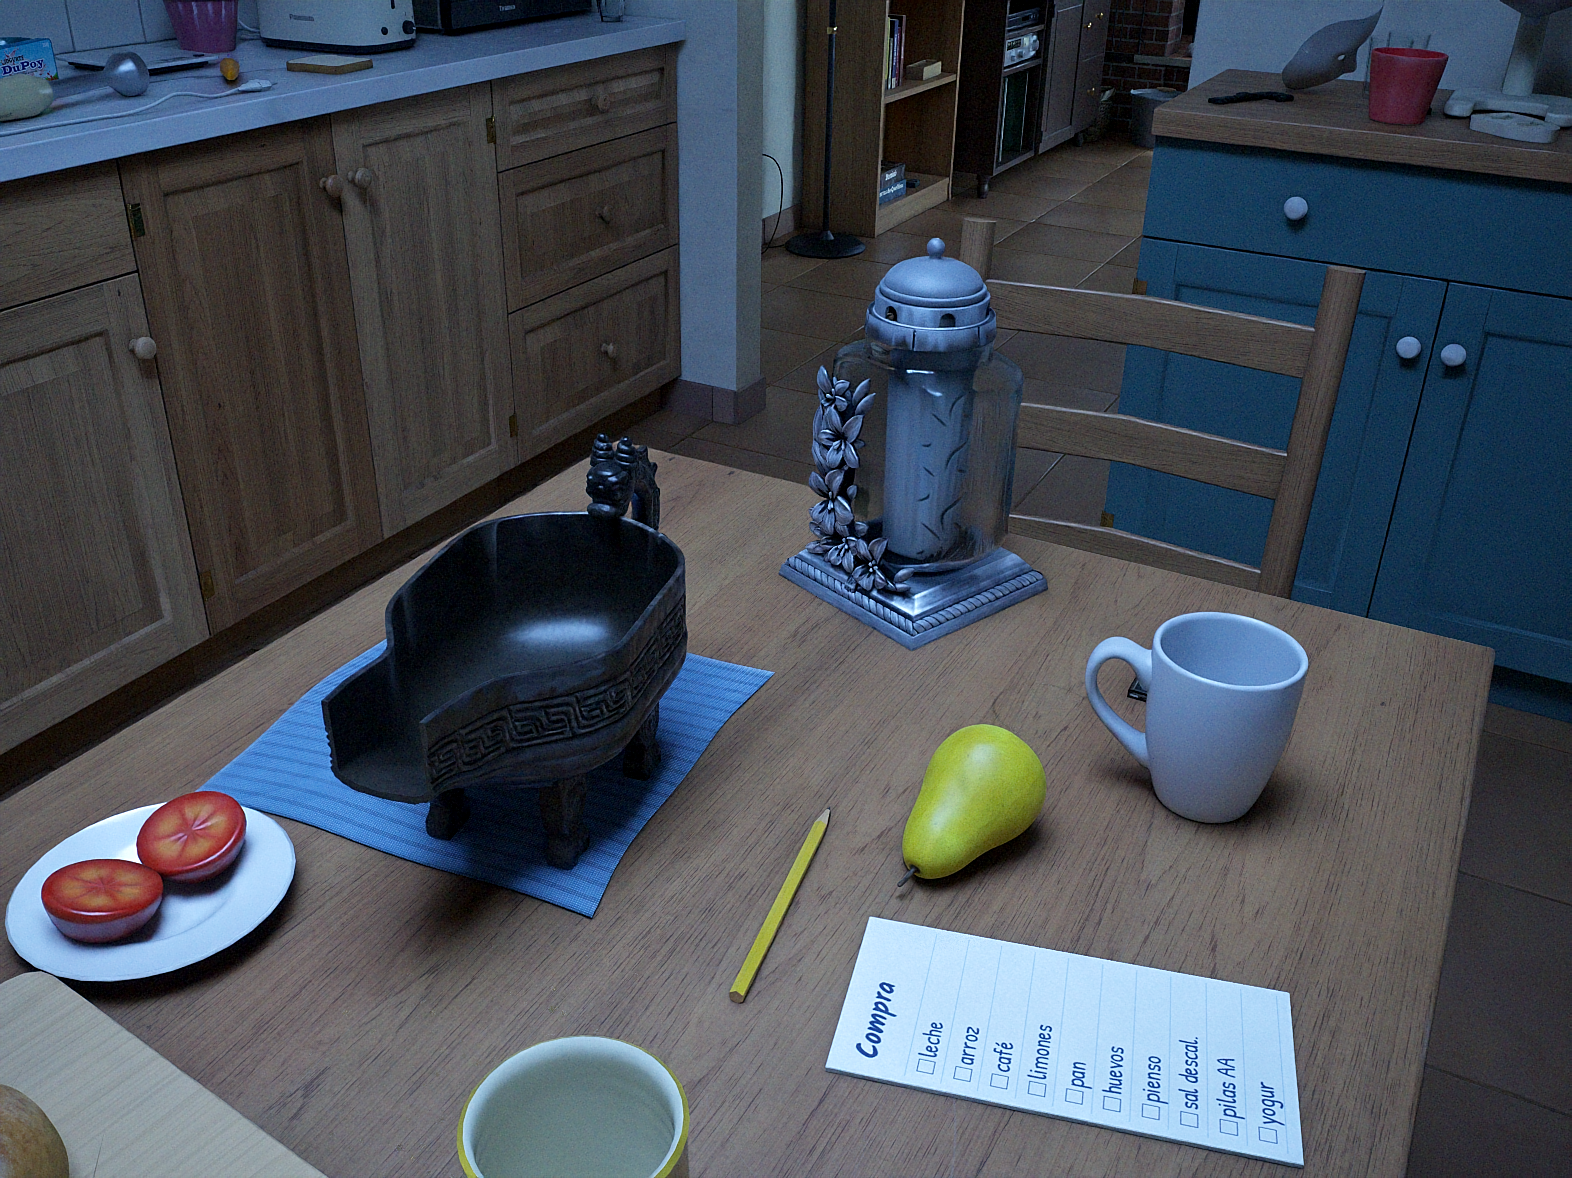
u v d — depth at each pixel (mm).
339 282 2310
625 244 3020
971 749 760
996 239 4936
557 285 2840
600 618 862
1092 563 1094
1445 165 1963
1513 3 2017
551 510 1160
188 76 2222
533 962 700
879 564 1002
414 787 649
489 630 842
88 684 2058
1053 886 758
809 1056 650
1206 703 758
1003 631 999
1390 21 2367
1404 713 914
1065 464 3186
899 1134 611
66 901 674
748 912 735
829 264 4609
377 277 2387
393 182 2365
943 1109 624
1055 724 896
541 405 2895
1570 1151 1531
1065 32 5676
